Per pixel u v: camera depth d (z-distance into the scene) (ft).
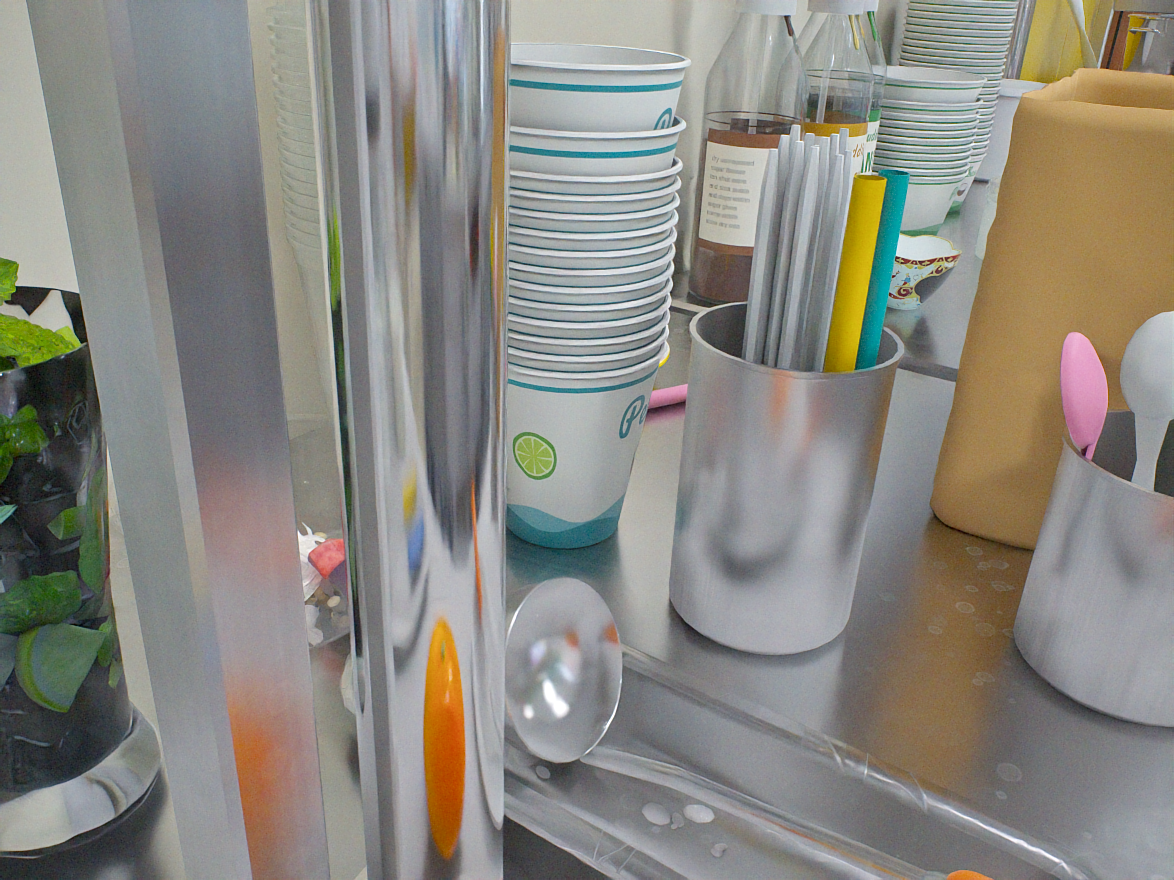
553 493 1.518
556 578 1.126
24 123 1.366
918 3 3.675
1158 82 1.864
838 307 1.180
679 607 1.411
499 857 0.906
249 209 0.562
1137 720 1.257
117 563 1.489
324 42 0.580
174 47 0.498
